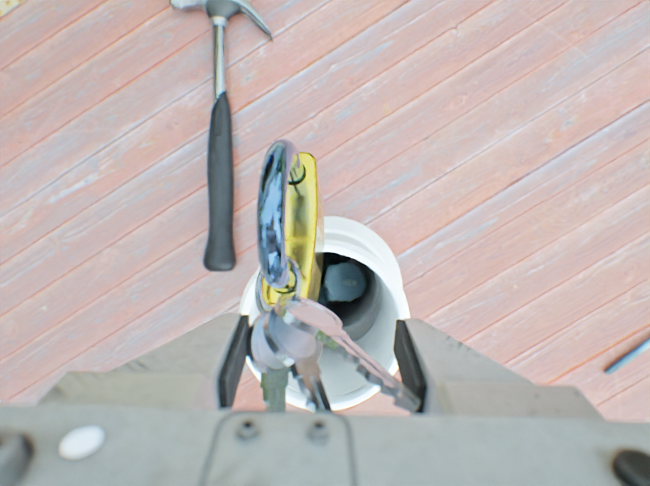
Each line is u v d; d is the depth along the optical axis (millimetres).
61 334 512
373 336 275
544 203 488
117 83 496
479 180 489
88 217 505
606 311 492
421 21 483
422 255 495
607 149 484
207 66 492
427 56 485
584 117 483
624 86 480
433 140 489
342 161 493
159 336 509
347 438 50
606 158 484
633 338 492
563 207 488
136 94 496
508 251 492
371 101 489
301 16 487
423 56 485
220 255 471
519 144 486
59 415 52
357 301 444
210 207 476
